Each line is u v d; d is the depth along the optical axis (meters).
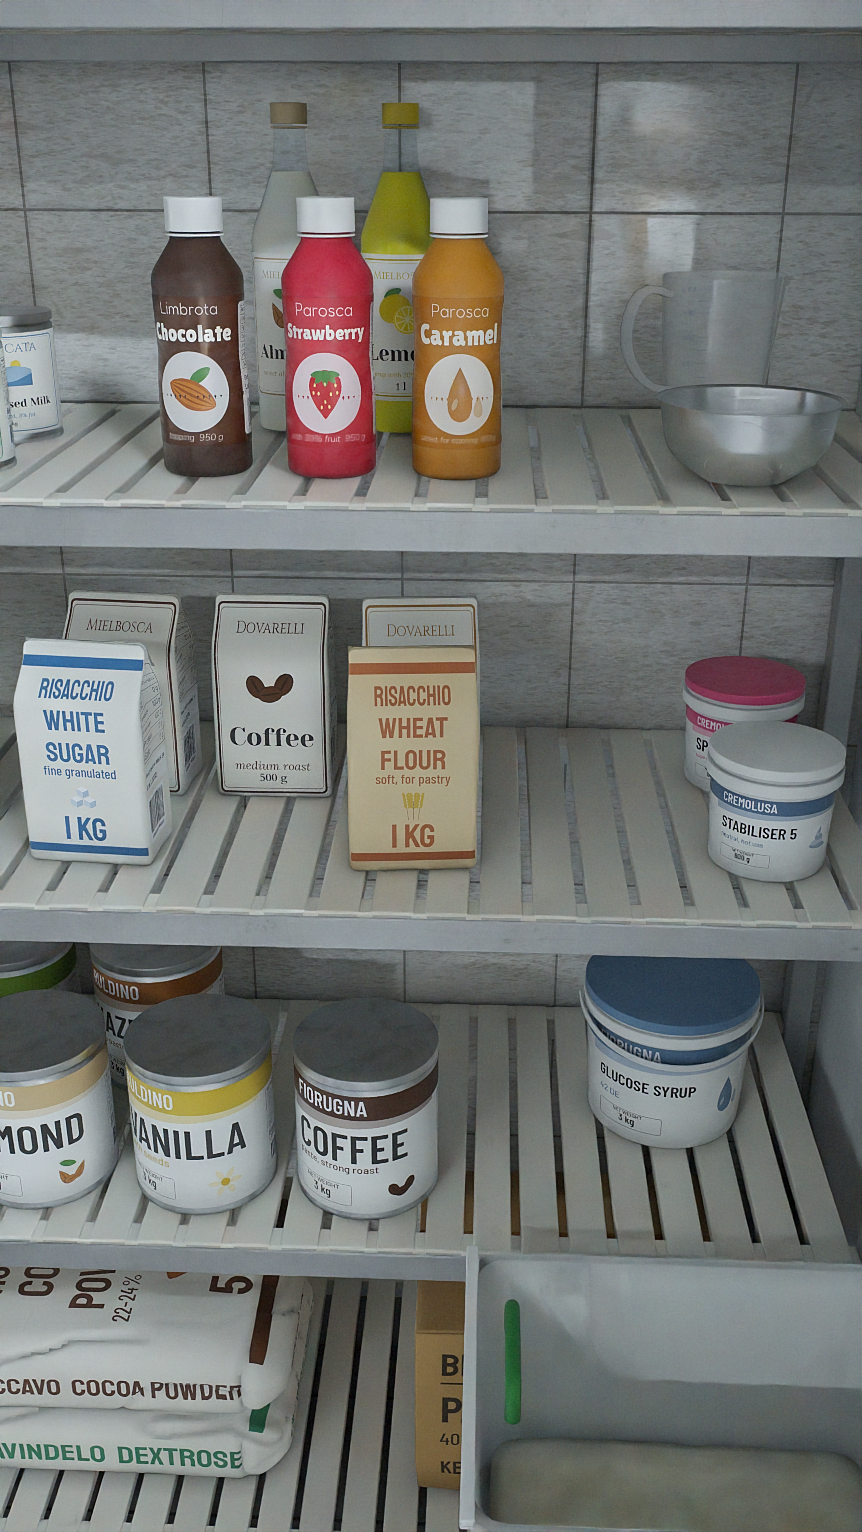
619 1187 1.534
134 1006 1.628
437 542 1.140
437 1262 1.450
